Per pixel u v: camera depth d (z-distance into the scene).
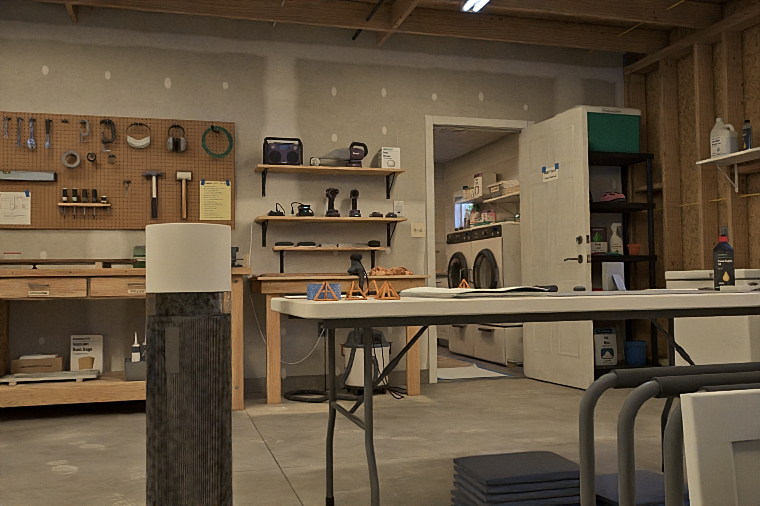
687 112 5.761
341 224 5.576
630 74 6.243
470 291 2.080
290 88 5.514
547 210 5.662
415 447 3.506
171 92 5.270
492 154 8.914
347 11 5.230
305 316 1.952
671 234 5.798
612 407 4.529
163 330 2.012
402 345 5.668
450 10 5.447
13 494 2.803
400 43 5.778
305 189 5.511
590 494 1.203
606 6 5.123
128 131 5.152
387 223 5.666
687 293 2.269
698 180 5.441
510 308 2.088
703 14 5.351
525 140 5.965
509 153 8.467
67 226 5.012
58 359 4.804
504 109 6.004
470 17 5.497
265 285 4.818
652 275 5.861
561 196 5.491
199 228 2.032
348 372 4.861
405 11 5.003
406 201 5.731
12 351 4.904
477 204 8.970
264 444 3.619
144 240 5.172
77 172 5.046
